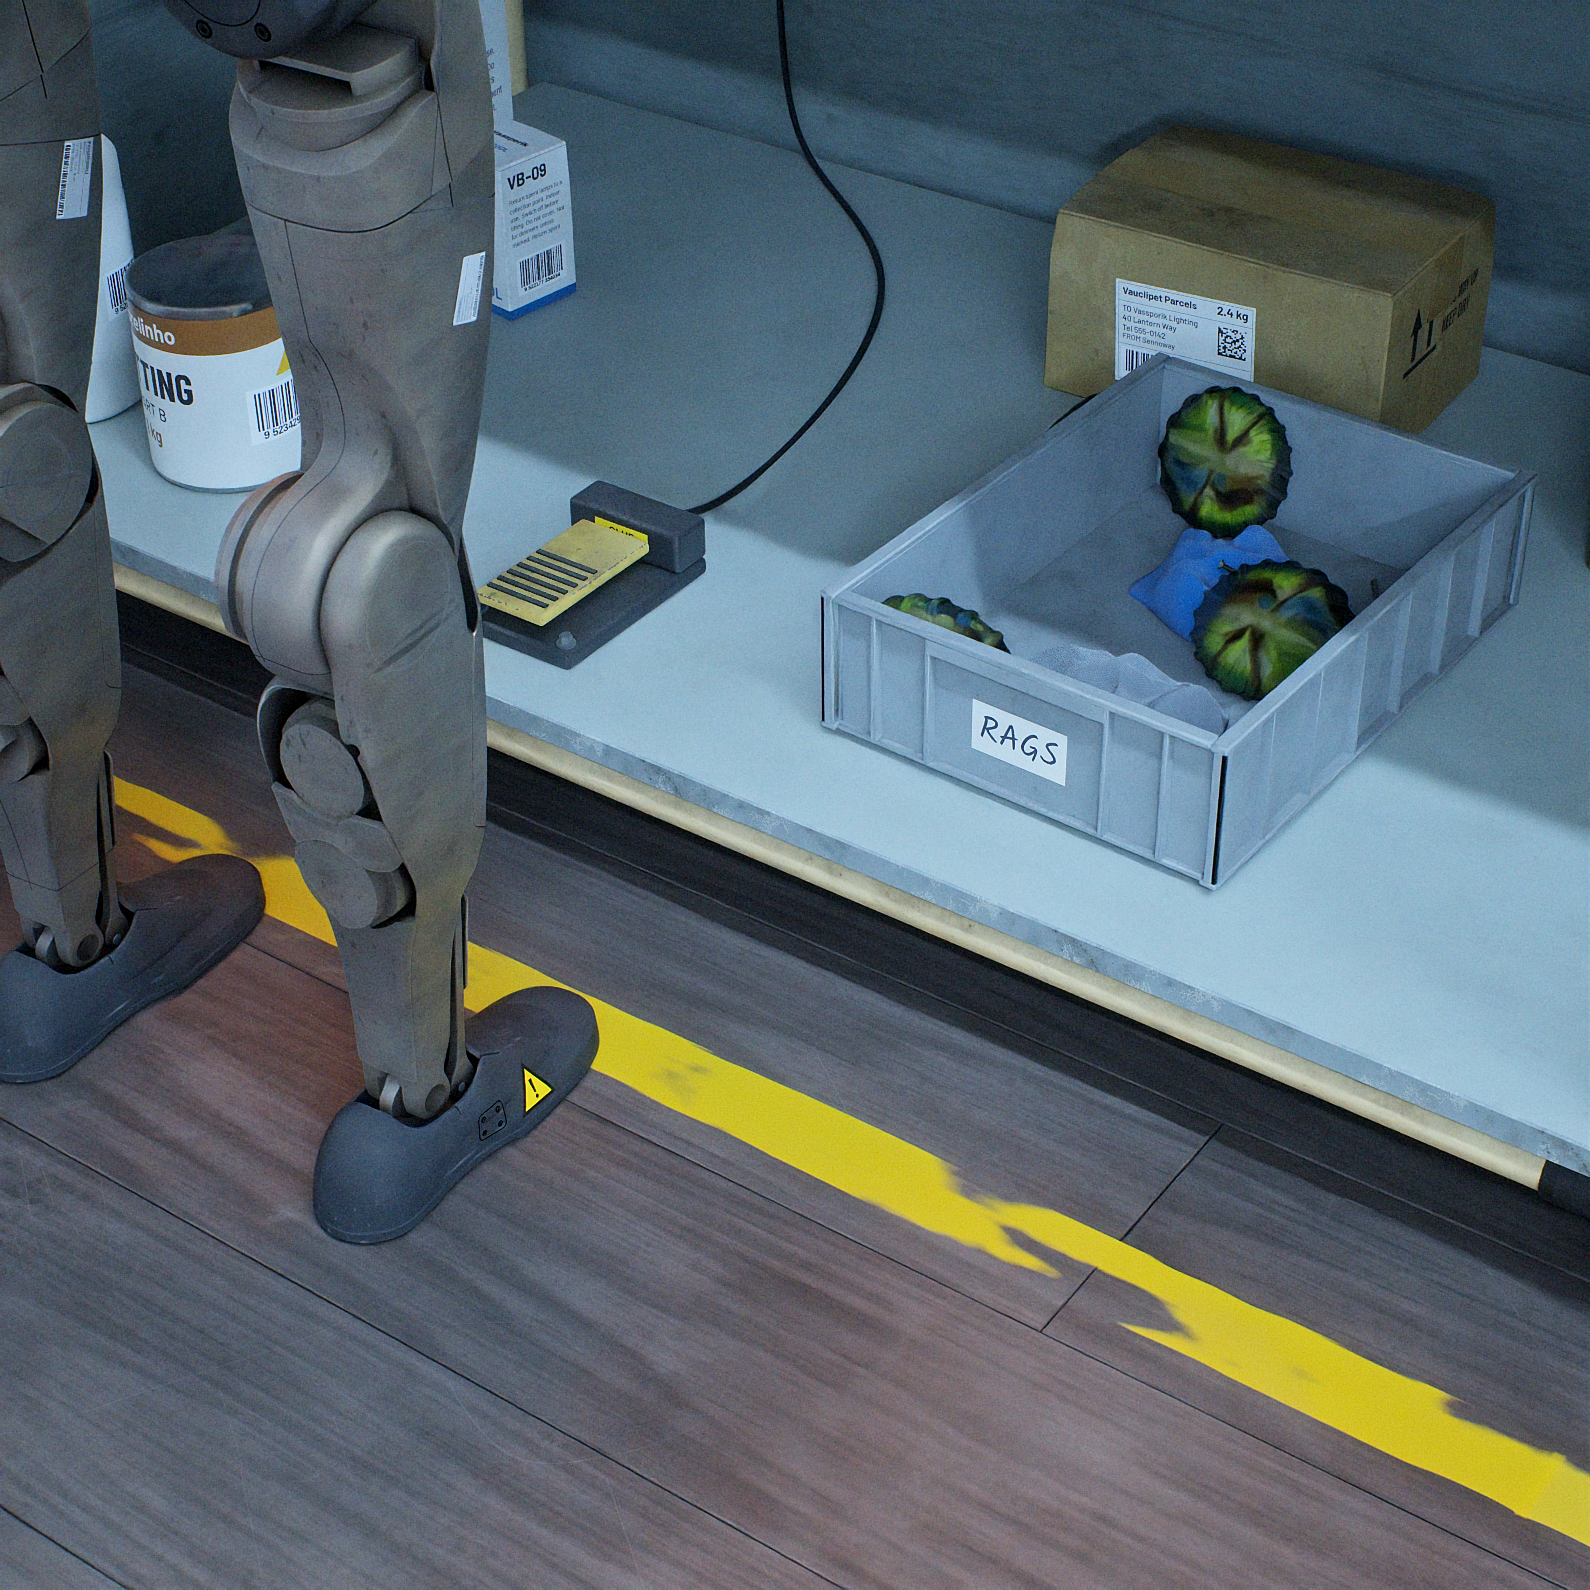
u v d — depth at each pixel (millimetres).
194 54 2220
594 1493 1378
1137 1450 1396
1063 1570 1339
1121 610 1751
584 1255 1504
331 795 1383
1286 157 1979
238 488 1890
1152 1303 1473
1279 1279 1485
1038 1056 1624
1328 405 1876
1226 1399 1421
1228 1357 1441
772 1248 1507
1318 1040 1452
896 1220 1522
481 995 1671
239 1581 1339
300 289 1268
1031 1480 1382
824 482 1895
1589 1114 1403
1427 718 1672
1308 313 1851
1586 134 1963
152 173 2225
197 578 1816
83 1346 1458
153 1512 1372
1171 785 1528
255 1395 1430
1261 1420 1410
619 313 2091
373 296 1256
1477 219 1902
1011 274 2133
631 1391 1429
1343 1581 1332
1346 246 1868
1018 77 2207
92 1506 1376
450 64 1224
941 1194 1536
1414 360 1881
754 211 2224
